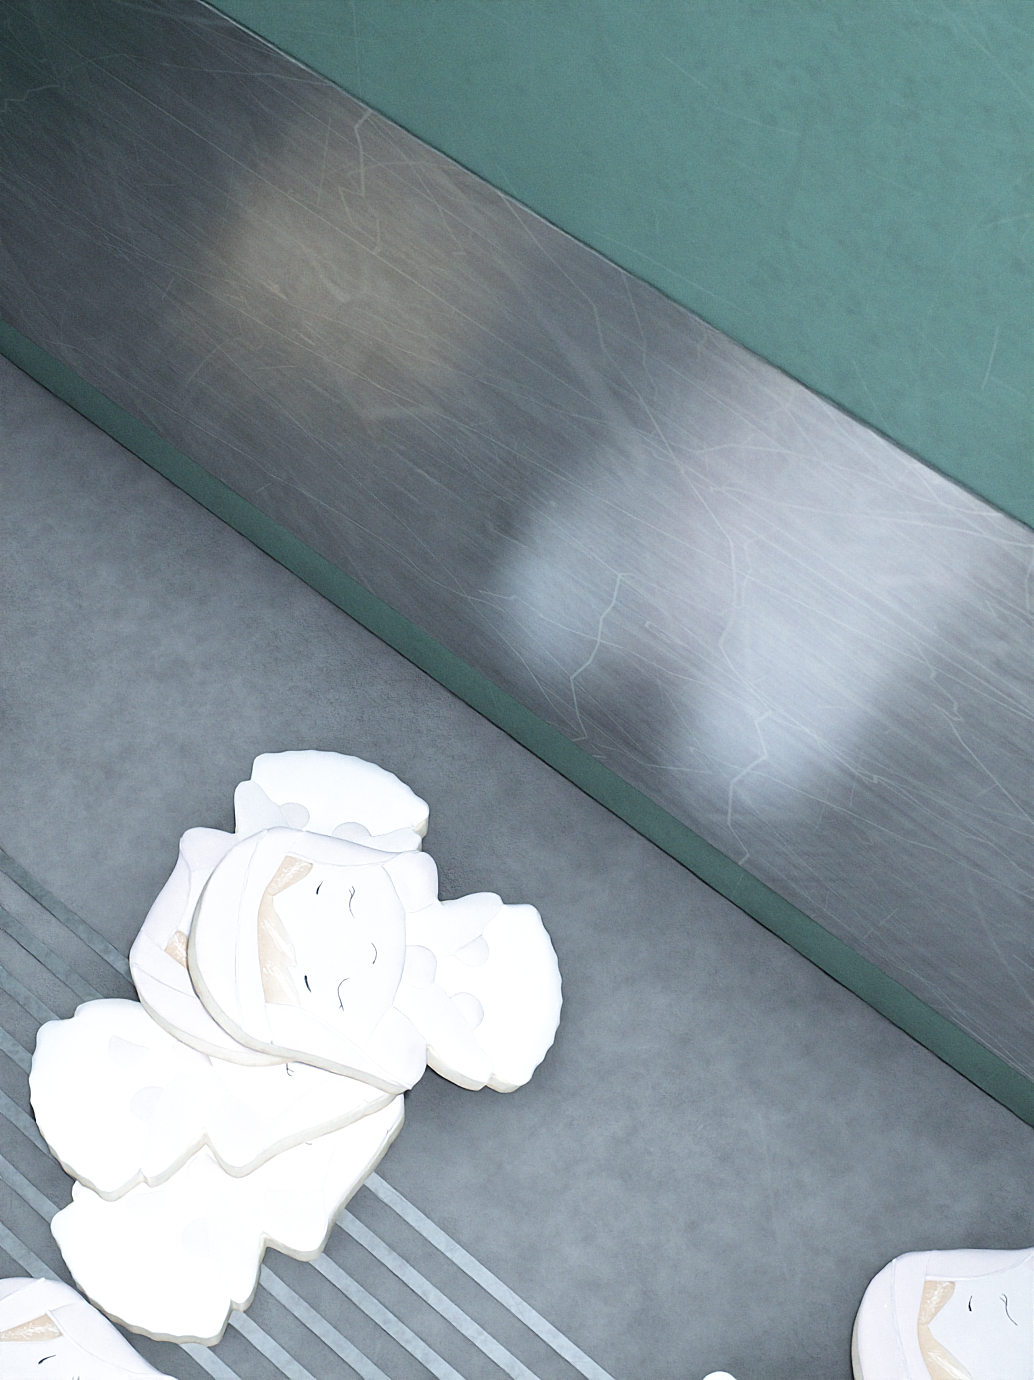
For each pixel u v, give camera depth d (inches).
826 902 24.30
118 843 26.50
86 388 28.99
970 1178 24.41
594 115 19.12
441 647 26.78
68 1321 23.05
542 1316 23.51
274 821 25.86
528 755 27.24
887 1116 24.78
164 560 28.75
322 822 25.88
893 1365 22.20
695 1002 25.49
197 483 28.50
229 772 27.05
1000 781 20.89
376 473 25.20
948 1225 24.12
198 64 22.61
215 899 23.94
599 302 20.57
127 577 28.59
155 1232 23.58
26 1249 23.79
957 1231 24.08
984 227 16.92
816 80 17.16
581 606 23.99
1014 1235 24.07
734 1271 23.81
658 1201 24.21
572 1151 24.51
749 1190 24.30
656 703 24.16
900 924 23.56
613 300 20.41
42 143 25.75
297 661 27.94
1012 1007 23.09
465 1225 24.04
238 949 23.75
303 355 24.70
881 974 24.54
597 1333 23.43
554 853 26.51
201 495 28.63
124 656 27.94
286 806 26.02
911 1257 23.10
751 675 22.60
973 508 18.84
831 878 23.93
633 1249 23.92
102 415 29.16
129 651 27.98
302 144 22.24
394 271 22.51
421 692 27.71
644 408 21.09
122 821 26.66
